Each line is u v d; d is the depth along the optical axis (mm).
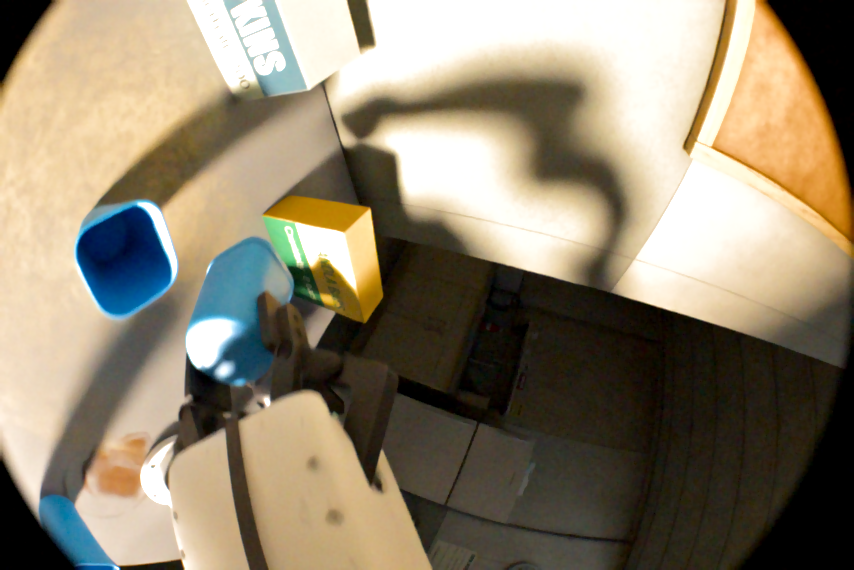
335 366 109
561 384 2276
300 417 85
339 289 350
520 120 290
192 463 79
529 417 2155
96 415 143
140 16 100
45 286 101
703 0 80
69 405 116
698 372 1525
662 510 1143
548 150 304
